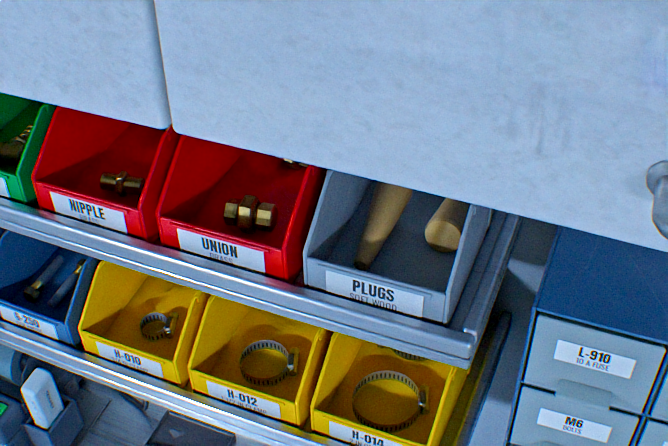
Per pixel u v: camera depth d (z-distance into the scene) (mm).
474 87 352
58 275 887
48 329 805
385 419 748
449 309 582
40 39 432
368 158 398
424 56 352
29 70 449
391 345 596
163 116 434
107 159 745
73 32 419
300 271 644
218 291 634
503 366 879
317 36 366
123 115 443
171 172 636
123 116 443
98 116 731
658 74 315
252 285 615
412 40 350
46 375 1004
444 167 384
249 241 613
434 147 379
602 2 307
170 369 762
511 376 884
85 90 442
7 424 999
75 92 446
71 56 431
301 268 644
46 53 436
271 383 772
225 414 742
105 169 734
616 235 370
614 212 363
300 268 642
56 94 453
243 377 782
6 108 784
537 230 753
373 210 656
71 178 715
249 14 373
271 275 625
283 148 414
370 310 591
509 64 339
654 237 362
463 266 596
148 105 431
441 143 376
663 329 563
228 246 622
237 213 657
